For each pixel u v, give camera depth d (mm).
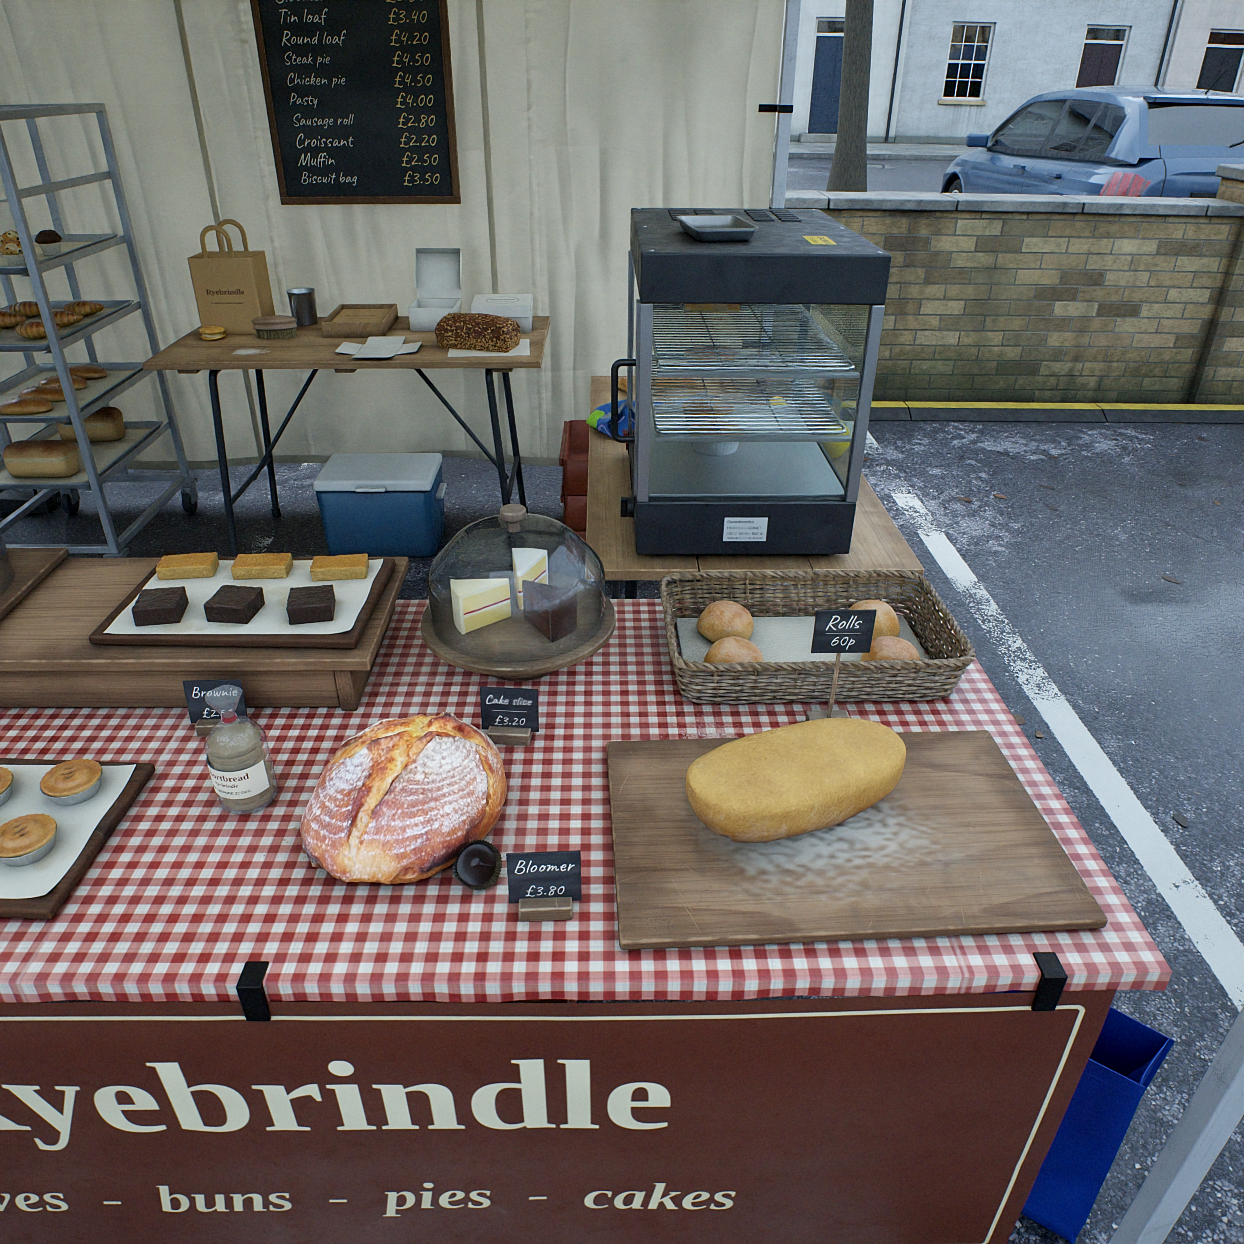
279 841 1048
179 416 3555
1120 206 4316
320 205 3177
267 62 2912
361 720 1244
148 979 885
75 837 1024
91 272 3284
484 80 2995
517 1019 914
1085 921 934
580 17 2912
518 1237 1133
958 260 4460
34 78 2968
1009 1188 1088
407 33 2881
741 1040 934
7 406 2875
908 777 1124
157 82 2985
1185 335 4660
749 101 3048
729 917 936
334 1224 1107
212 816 1082
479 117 3053
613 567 1632
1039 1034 939
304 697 1255
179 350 2881
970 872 990
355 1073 951
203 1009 899
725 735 1222
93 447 3259
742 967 905
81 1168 1034
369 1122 997
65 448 2978
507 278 3317
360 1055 935
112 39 2914
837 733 1049
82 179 2847
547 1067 953
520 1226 1119
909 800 1089
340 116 2996
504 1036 926
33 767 1126
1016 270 4488
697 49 2970
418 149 3051
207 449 3613
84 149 3076
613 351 3454
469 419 3596
